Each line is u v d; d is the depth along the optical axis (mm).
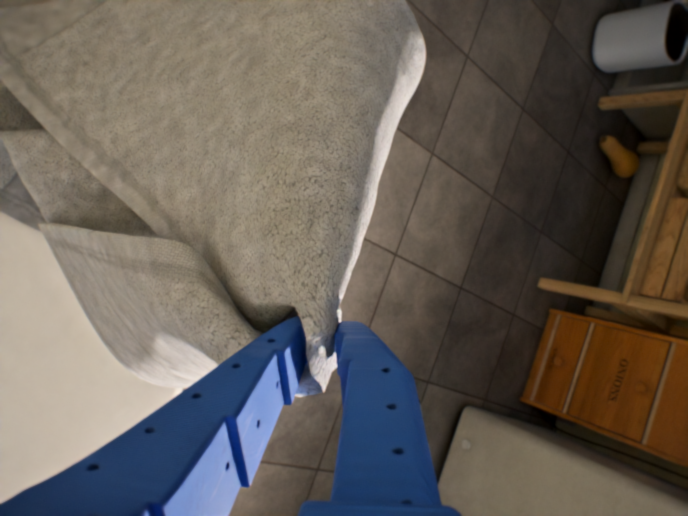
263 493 1484
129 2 232
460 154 1763
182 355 182
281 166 134
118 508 72
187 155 171
